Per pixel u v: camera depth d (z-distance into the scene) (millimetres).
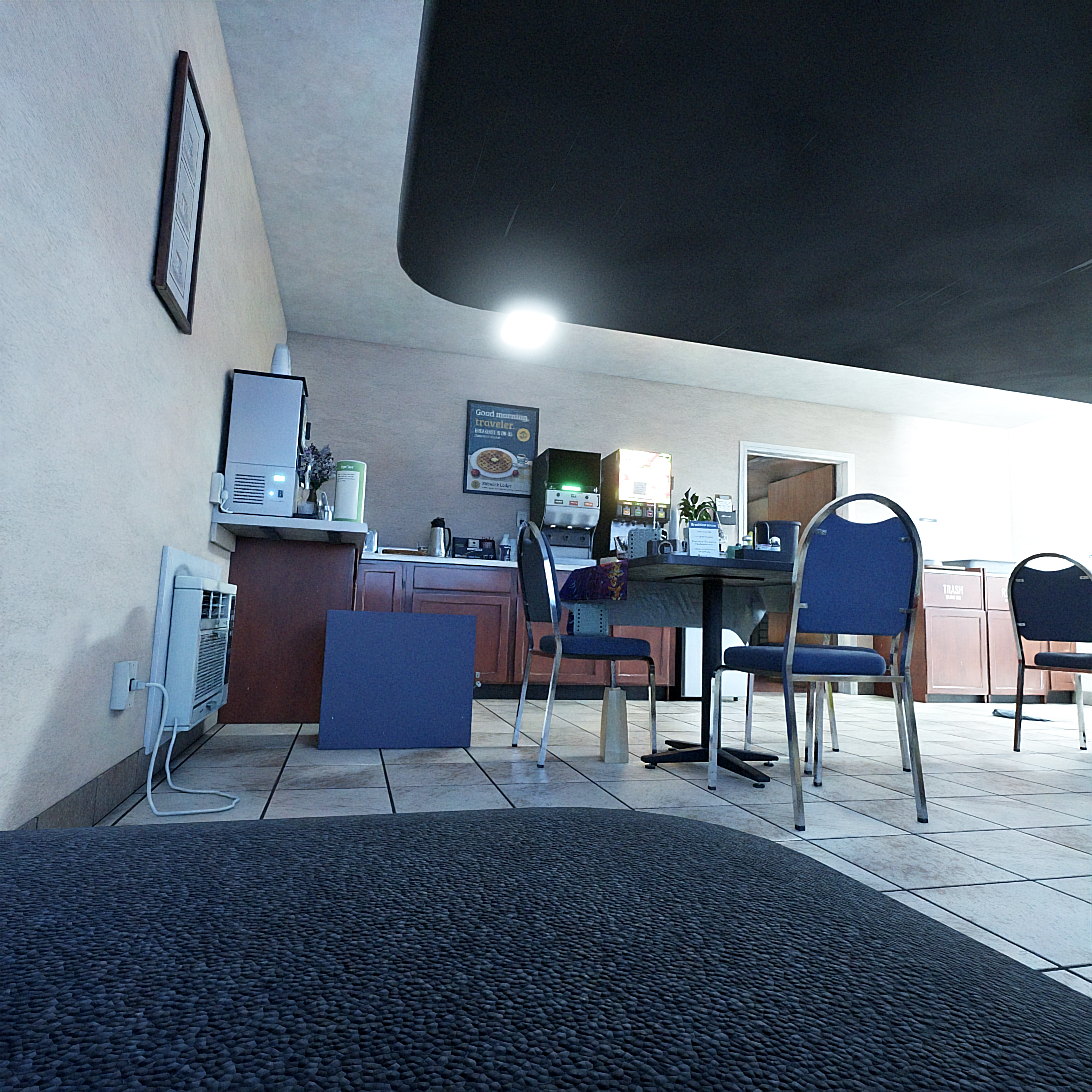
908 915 155
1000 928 1276
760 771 2377
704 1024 101
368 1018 99
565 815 213
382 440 5076
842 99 251
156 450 1983
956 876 1543
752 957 123
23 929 122
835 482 6258
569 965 116
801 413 6063
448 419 5222
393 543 5024
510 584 4646
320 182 3242
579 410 5511
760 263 366
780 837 1782
